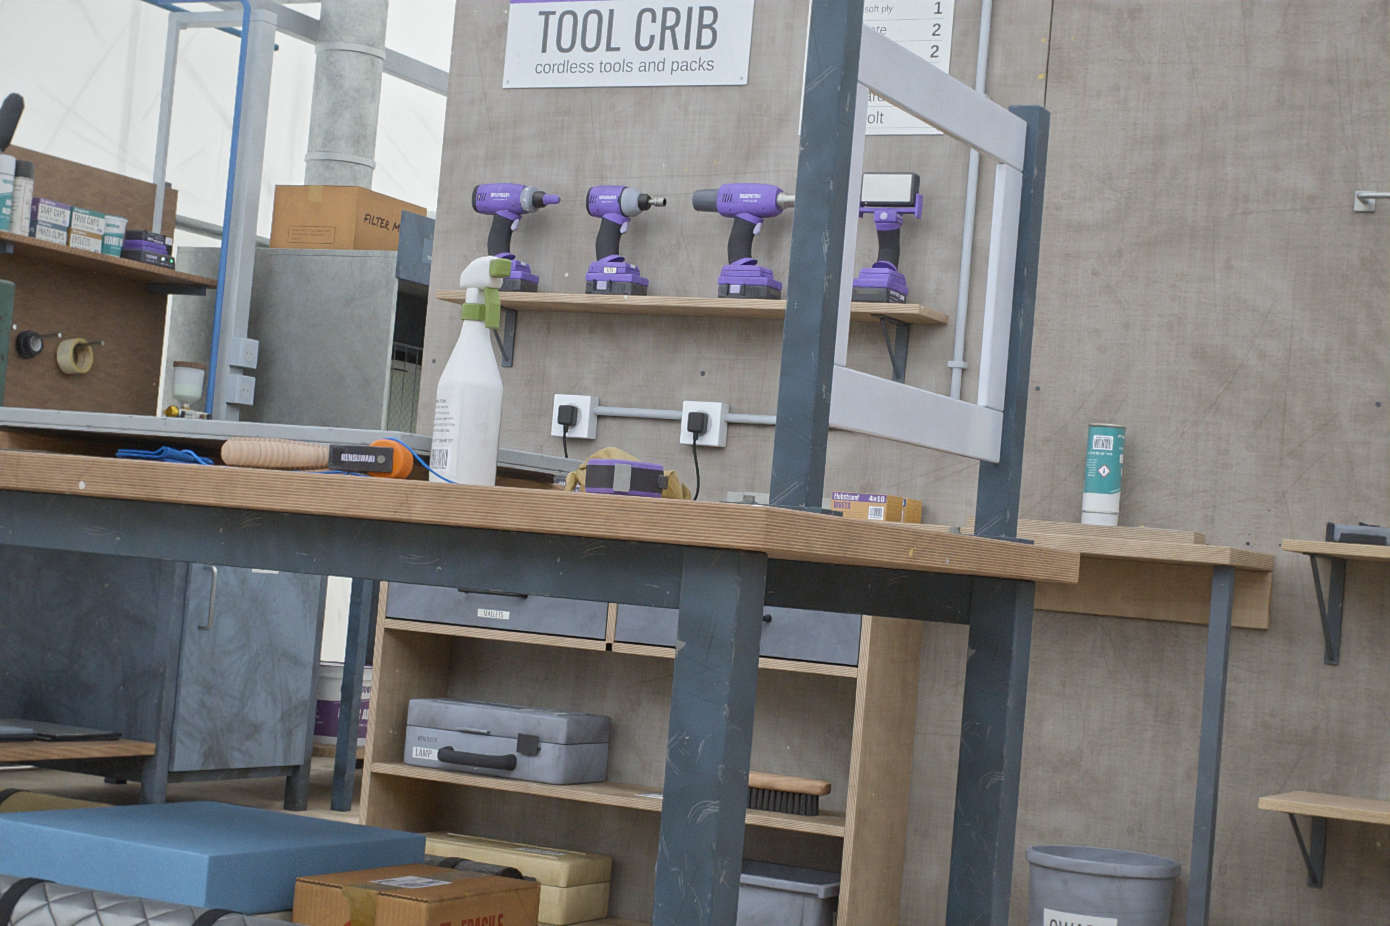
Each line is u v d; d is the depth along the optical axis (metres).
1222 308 4.324
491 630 4.654
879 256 4.550
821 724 4.605
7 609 6.718
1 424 3.000
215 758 6.623
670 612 4.485
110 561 6.570
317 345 7.258
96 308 7.140
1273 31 4.322
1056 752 4.395
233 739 6.689
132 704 6.497
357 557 2.423
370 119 7.964
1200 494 4.314
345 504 2.374
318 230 7.342
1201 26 4.382
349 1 7.928
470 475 2.692
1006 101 4.539
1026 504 4.458
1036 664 4.425
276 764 6.869
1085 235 4.449
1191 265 4.355
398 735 4.831
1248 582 4.243
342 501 2.376
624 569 2.286
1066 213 4.468
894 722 4.428
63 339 7.023
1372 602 4.165
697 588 2.239
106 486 2.509
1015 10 4.545
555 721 4.617
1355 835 4.147
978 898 2.889
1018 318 2.830
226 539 2.497
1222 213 4.337
